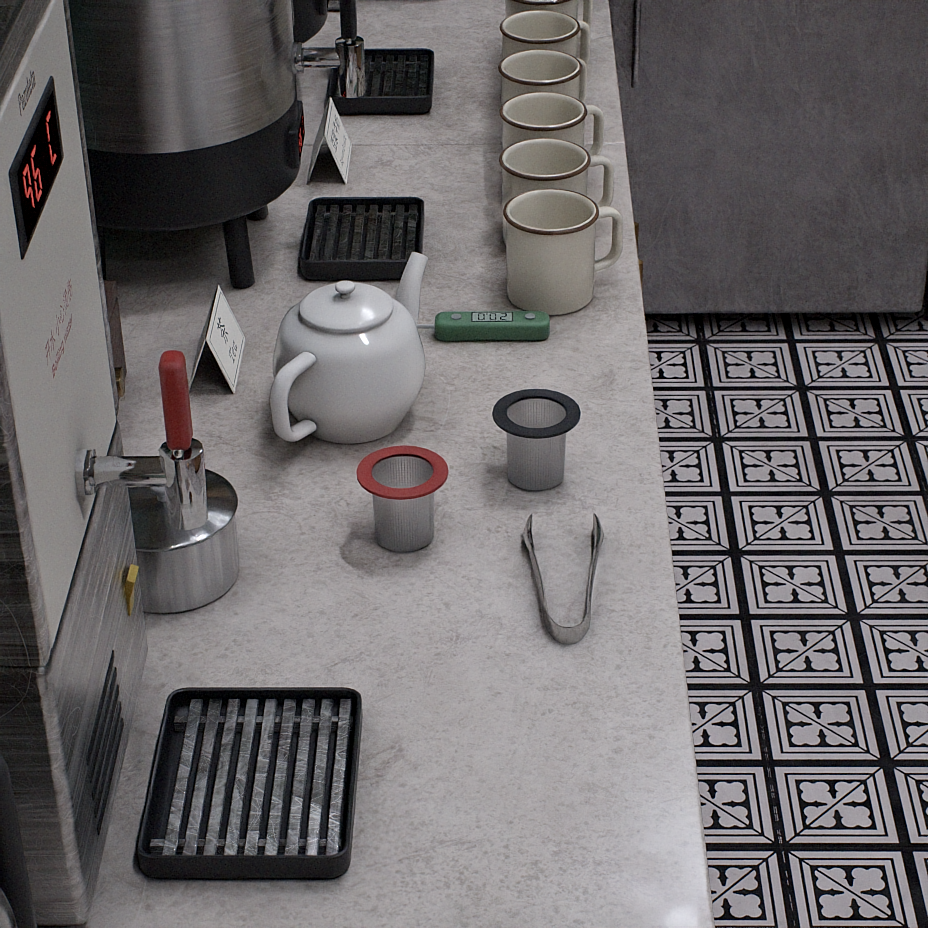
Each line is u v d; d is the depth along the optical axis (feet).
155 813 4.341
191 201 5.935
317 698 4.603
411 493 4.987
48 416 3.700
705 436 10.918
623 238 6.467
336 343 5.354
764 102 10.980
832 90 10.937
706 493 10.486
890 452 10.768
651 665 4.753
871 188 11.248
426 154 6.981
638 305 6.120
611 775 4.451
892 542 10.119
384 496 4.984
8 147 3.408
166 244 6.477
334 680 4.725
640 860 4.241
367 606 4.949
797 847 8.416
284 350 5.425
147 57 5.677
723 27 10.752
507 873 4.216
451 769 4.474
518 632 4.859
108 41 5.656
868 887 8.224
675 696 4.662
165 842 4.229
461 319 5.949
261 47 5.842
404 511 5.045
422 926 4.100
